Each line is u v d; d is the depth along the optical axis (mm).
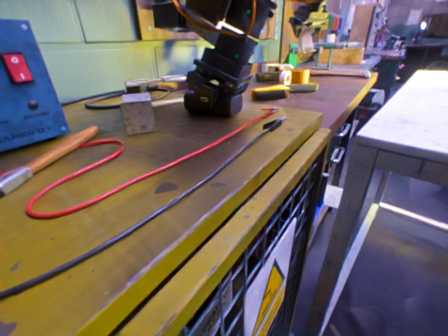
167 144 279
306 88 719
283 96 658
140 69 690
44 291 115
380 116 449
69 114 418
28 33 247
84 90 578
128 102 291
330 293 535
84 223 159
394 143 338
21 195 191
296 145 298
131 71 668
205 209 169
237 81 320
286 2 1296
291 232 349
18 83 251
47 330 100
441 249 1230
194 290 141
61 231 153
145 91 548
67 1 504
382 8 3016
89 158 251
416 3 5439
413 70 5942
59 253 136
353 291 1037
